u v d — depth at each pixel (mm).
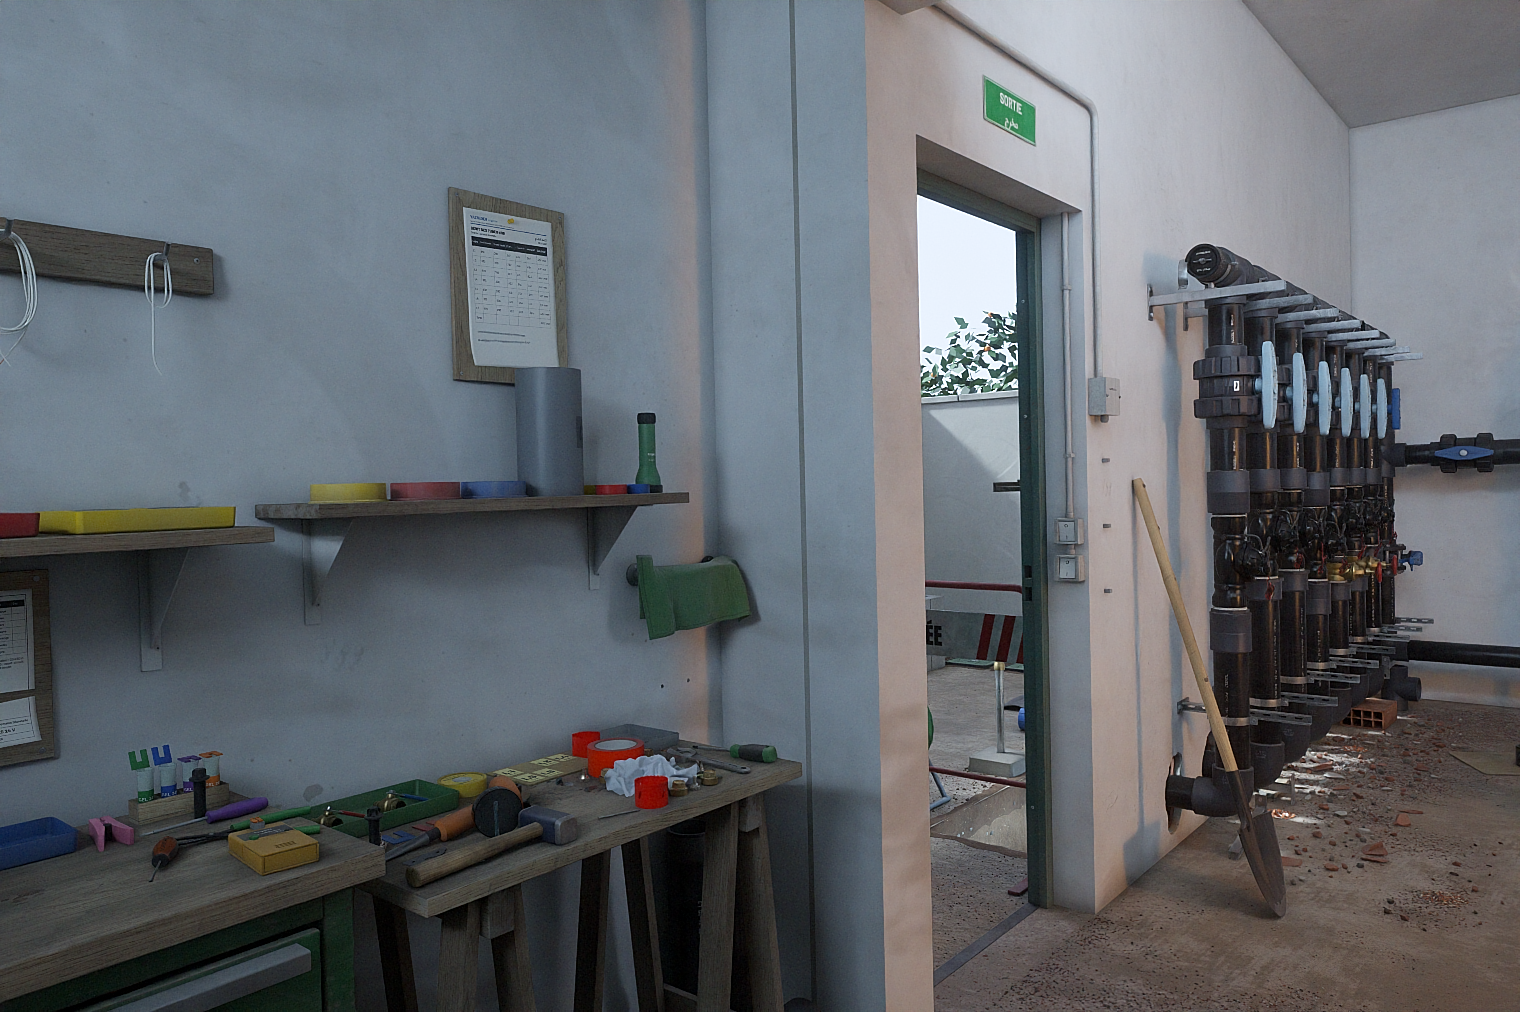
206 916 1181
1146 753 3505
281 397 1719
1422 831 3815
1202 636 3974
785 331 2395
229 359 1656
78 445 1494
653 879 2364
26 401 1445
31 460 1449
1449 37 4879
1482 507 5800
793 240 2373
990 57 2680
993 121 2681
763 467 2447
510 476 2070
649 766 1873
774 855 2457
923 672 2403
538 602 2121
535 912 2109
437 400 1945
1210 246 3342
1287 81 5040
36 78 1457
